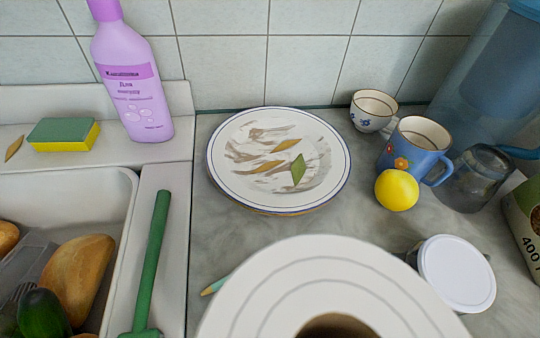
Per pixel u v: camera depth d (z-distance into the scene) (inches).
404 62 20.37
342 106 23.01
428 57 20.36
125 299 11.71
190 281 12.49
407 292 4.28
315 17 16.76
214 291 12.09
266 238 14.20
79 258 15.10
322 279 4.33
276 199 14.59
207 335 3.71
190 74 18.36
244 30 16.68
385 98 20.32
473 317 12.28
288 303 4.06
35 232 19.54
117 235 19.95
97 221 19.92
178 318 11.37
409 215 15.78
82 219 19.47
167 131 17.84
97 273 15.72
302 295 4.15
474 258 12.04
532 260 13.81
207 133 19.32
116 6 12.23
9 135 17.80
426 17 17.90
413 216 15.75
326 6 16.35
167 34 16.12
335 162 16.70
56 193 17.21
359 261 4.57
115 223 20.39
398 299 4.20
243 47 17.51
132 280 12.26
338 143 17.79
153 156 17.40
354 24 17.49
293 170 16.73
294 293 4.16
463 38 19.57
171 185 15.97
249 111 19.46
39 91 17.14
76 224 19.76
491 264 14.07
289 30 17.13
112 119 19.59
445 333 3.93
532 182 14.64
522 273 13.86
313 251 4.64
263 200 14.46
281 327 3.83
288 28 17.02
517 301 12.90
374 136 20.35
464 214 16.09
